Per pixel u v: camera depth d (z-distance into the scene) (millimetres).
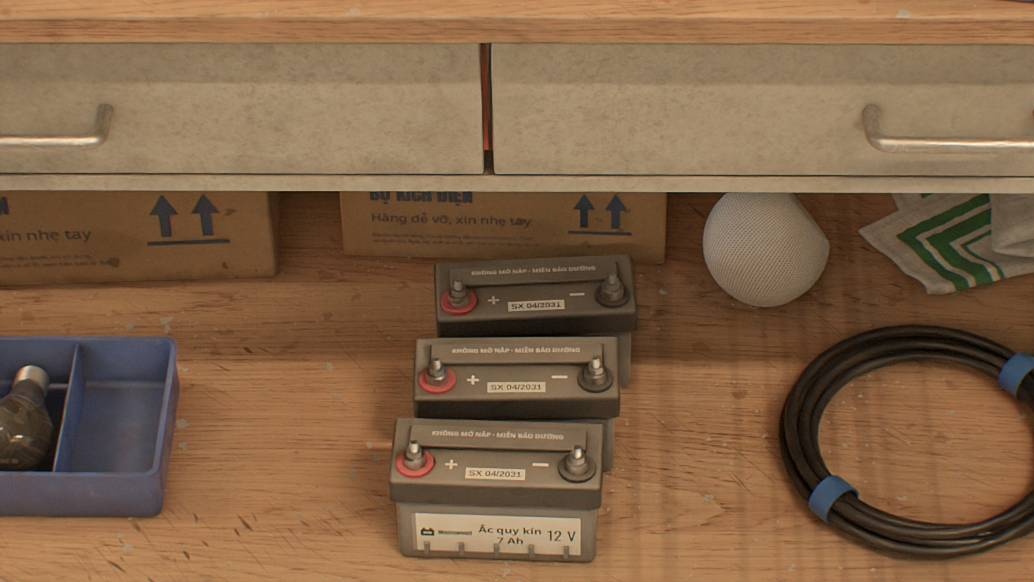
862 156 1654
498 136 1649
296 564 2006
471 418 2017
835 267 2223
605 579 1992
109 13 1541
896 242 2239
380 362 2154
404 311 2194
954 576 1988
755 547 2011
